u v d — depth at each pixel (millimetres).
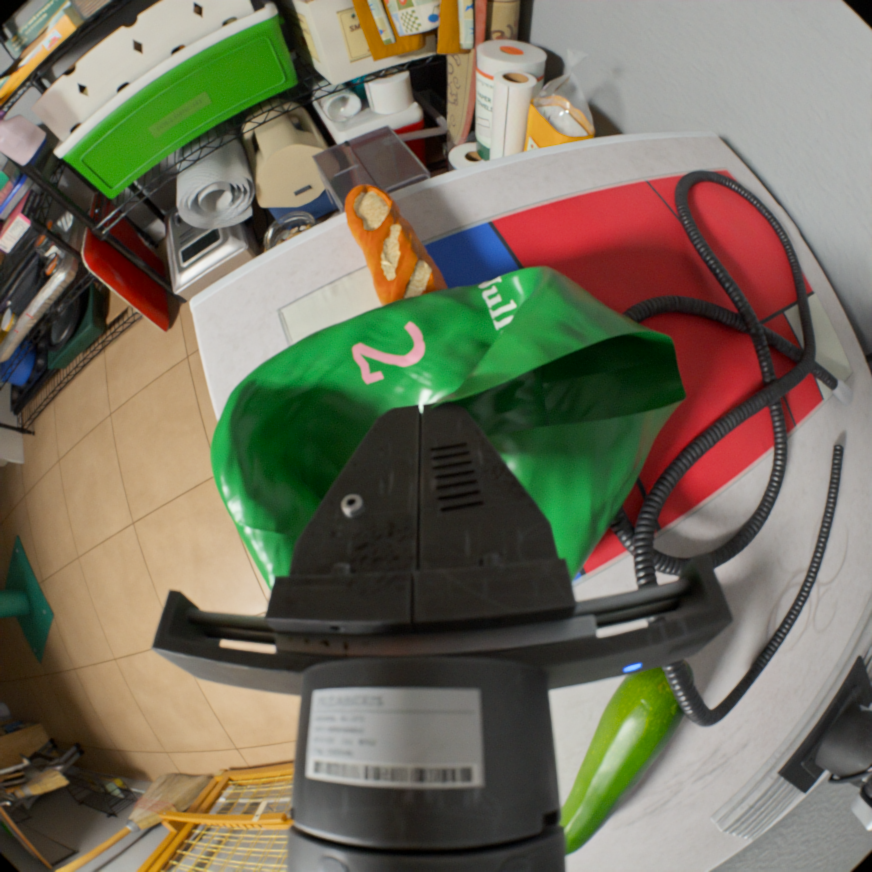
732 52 181
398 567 95
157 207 946
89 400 1027
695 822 168
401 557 98
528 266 250
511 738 54
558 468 153
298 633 84
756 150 276
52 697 857
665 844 167
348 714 56
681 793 180
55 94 218
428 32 520
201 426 973
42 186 373
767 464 220
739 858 130
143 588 915
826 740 128
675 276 243
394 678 60
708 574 78
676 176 259
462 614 77
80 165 439
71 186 641
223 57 428
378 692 58
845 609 189
